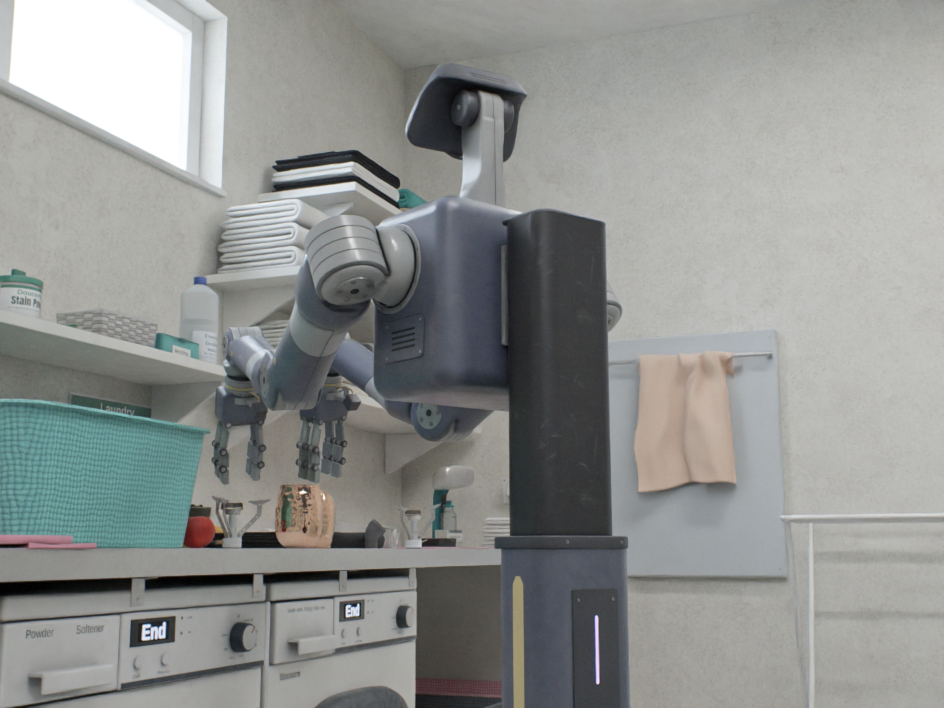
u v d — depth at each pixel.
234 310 2.971
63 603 1.494
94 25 2.735
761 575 3.425
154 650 1.660
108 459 1.737
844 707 3.315
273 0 3.332
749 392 3.520
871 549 3.355
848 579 3.365
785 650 3.397
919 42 3.531
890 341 3.426
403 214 1.641
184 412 2.643
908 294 3.428
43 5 2.577
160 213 2.768
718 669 3.457
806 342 3.514
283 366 1.745
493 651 3.676
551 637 1.422
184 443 1.921
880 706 3.282
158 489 1.860
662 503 3.563
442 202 1.573
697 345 3.601
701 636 3.490
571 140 3.898
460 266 1.556
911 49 3.537
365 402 3.043
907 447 3.363
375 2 3.662
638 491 3.528
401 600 2.431
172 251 2.803
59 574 1.451
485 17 3.768
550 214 1.531
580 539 1.460
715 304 3.633
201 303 2.902
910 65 3.530
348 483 3.570
